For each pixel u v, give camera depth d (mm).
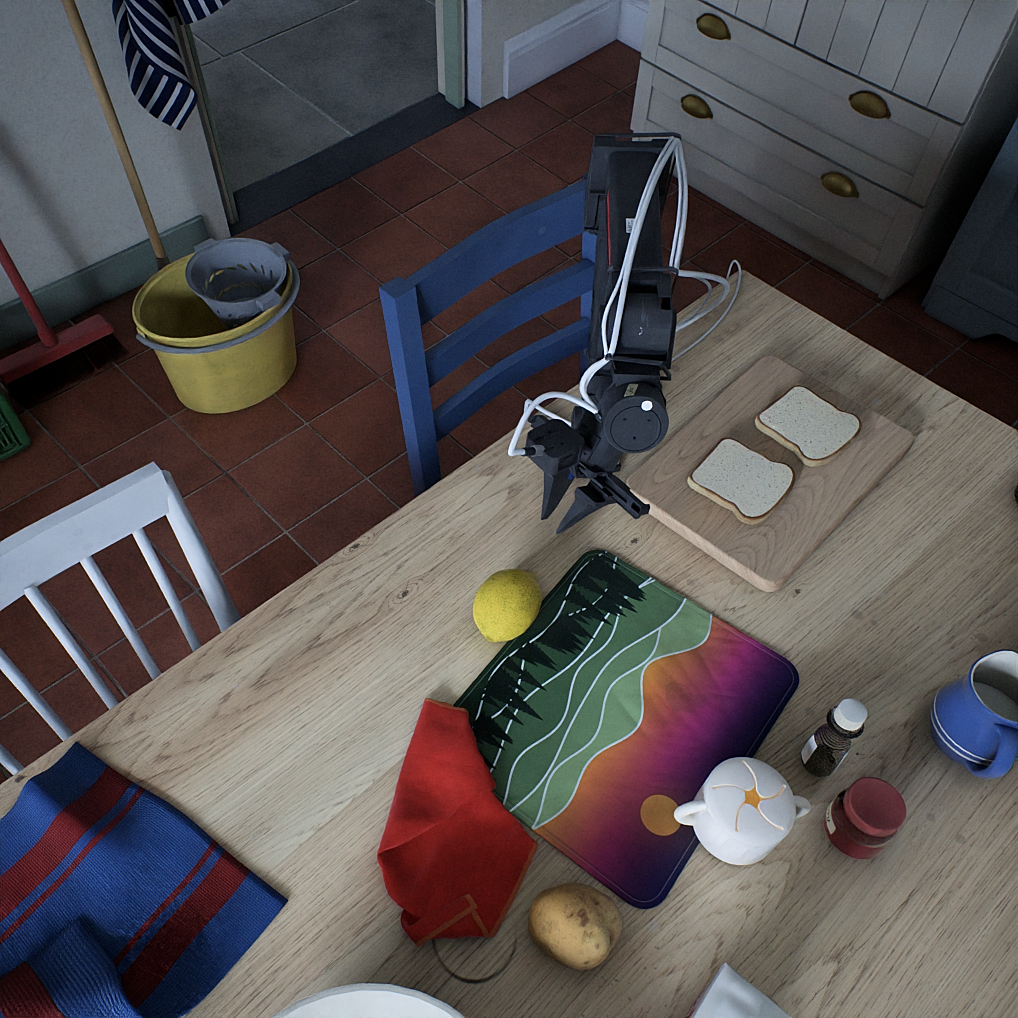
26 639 2059
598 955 945
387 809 1075
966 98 2256
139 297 2287
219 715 1136
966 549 1291
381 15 3505
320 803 1078
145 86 2306
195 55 2480
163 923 1006
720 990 852
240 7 3503
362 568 1256
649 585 1246
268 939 1000
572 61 3354
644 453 1377
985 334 2587
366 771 1099
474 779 1075
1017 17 2128
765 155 2713
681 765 1107
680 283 2740
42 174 2352
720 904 1026
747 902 1028
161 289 2343
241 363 2318
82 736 1121
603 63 3363
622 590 1240
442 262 1335
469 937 1002
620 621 1214
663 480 1321
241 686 1158
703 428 1377
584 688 1160
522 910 1018
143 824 1060
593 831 1063
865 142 2485
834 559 1278
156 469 1207
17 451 2329
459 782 1077
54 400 2441
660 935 1008
